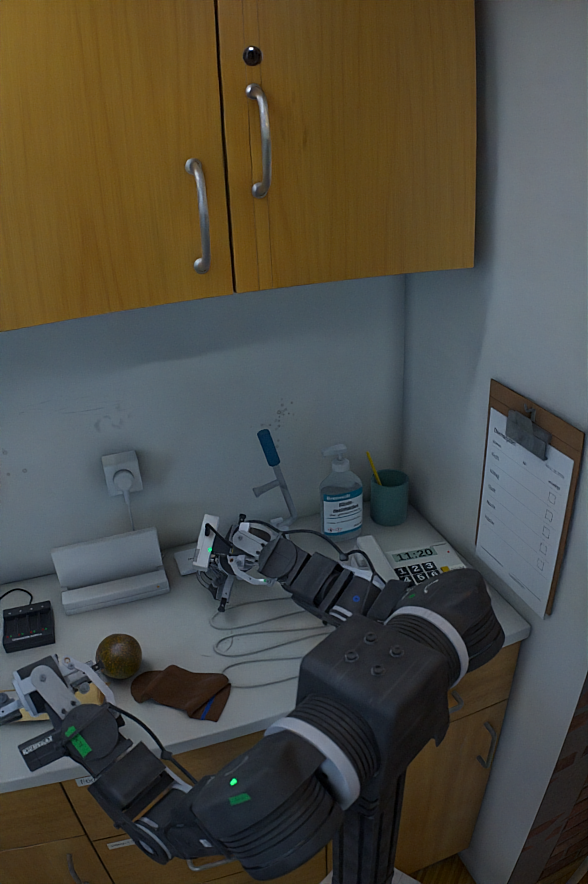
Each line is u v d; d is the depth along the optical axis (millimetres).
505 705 1195
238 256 846
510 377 1023
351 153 838
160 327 1151
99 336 1117
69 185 732
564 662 1009
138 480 1211
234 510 1366
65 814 911
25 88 664
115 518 1275
